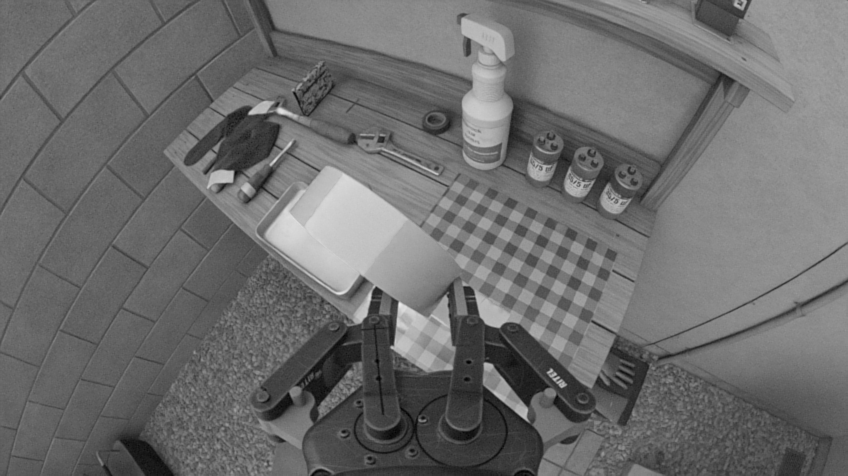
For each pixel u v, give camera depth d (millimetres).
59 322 655
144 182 859
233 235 1324
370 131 719
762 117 339
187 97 878
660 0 261
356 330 153
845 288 331
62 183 589
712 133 380
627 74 460
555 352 472
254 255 1493
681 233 630
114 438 932
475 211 609
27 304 528
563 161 652
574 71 520
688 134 413
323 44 802
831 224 325
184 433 1115
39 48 380
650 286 846
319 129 721
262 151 731
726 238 546
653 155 543
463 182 644
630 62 440
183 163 762
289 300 1449
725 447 882
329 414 104
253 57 1025
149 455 976
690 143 420
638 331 1092
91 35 505
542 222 586
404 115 753
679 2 263
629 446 993
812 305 428
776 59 216
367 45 770
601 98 528
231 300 1463
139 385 1053
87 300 758
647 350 1179
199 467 1034
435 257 165
